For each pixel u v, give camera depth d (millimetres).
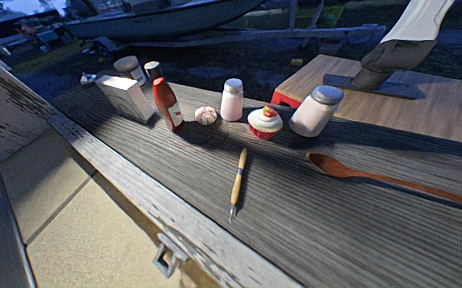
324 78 476
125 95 338
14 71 4733
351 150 247
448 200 182
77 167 325
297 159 252
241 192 230
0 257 223
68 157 352
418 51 308
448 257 151
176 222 192
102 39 3027
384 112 355
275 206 209
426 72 1467
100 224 232
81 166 325
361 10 3129
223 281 148
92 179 295
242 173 251
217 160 277
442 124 309
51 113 447
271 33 2153
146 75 2638
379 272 152
